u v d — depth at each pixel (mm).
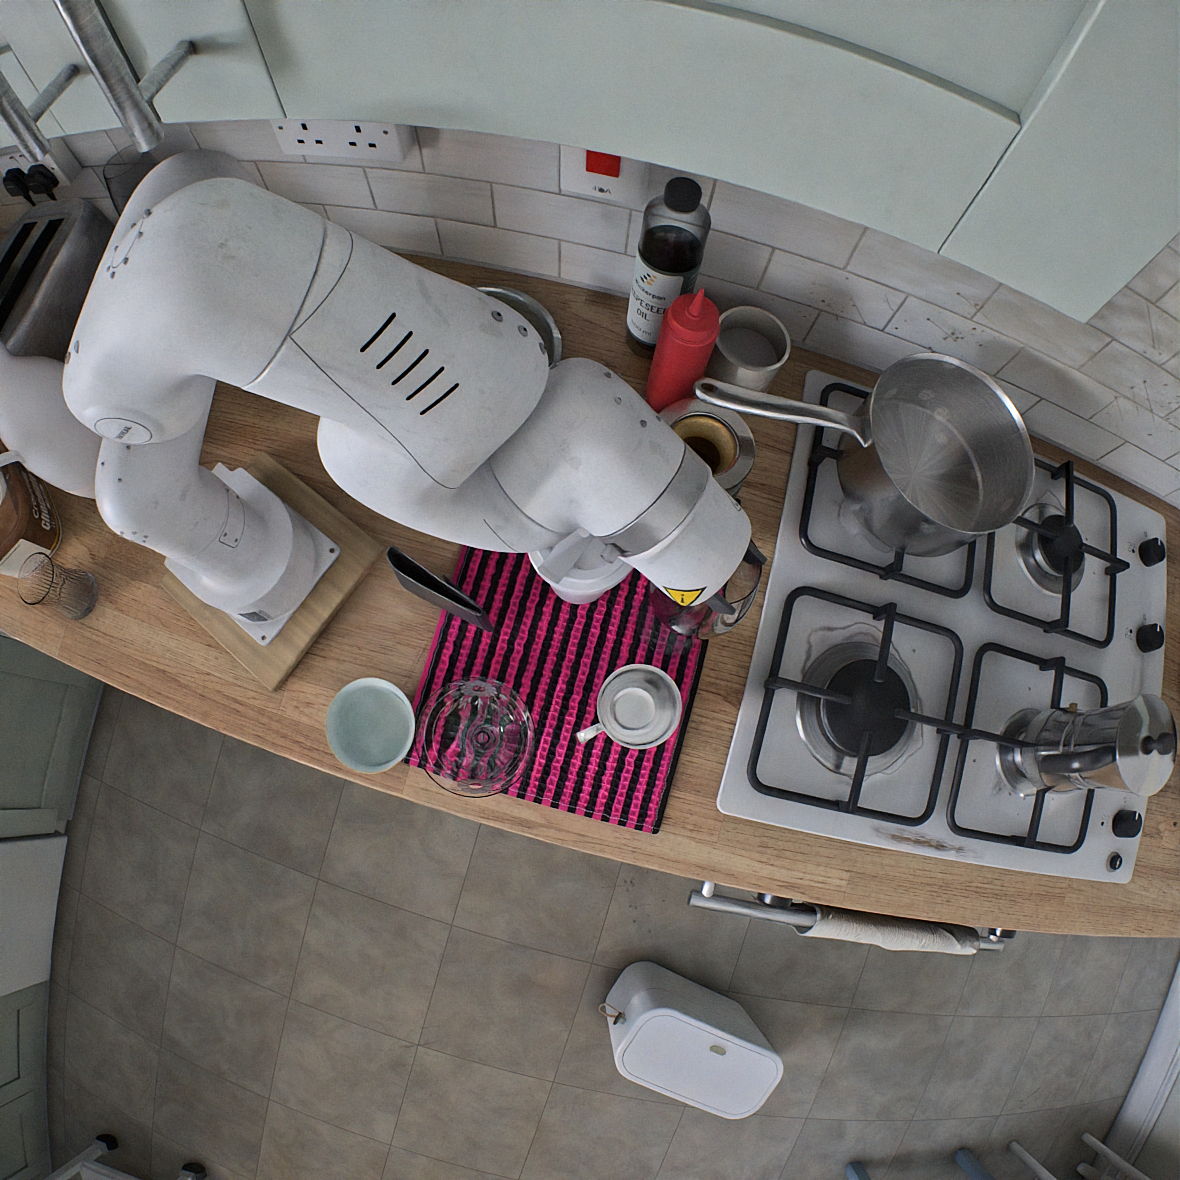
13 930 1142
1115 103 114
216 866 1474
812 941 1458
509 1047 1396
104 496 414
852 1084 1366
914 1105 1343
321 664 684
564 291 784
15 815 1176
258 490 630
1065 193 156
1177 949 1404
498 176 634
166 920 1435
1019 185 163
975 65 135
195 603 680
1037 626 684
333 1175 1287
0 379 461
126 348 220
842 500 725
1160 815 650
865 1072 1373
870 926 796
